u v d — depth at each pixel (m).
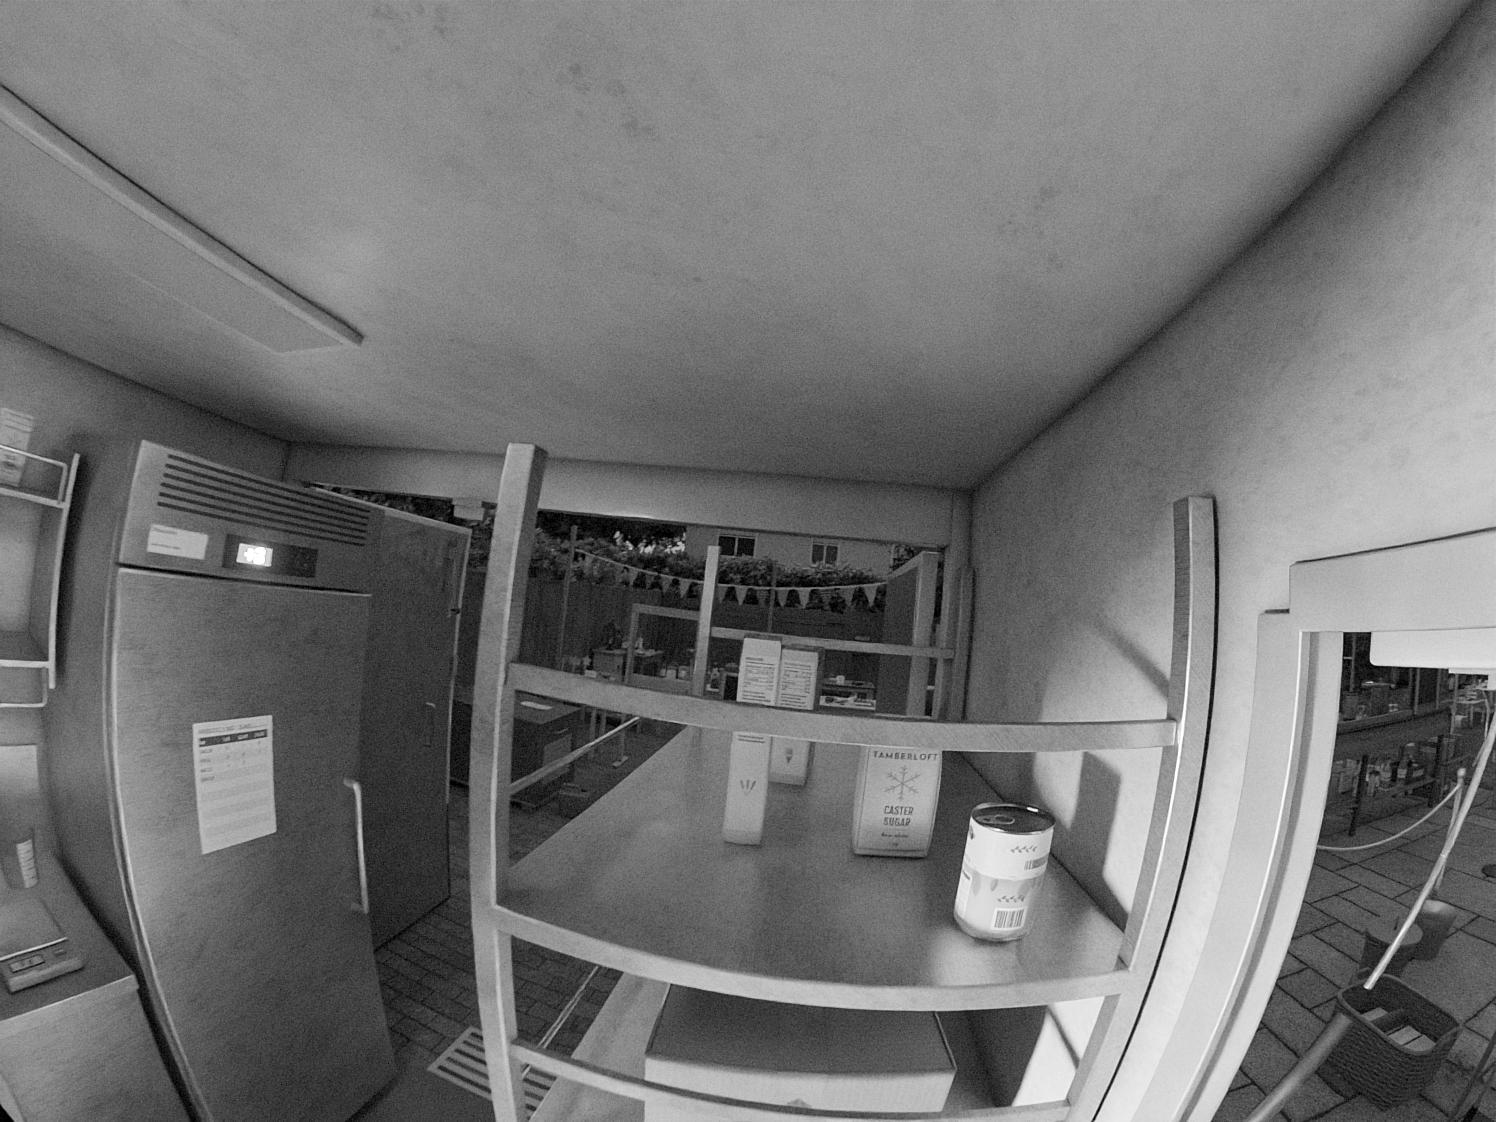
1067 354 0.502
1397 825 2.186
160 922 0.390
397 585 1.872
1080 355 0.498
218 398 0.905
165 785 0.508
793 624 10.167
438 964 1.525
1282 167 0.204
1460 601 0.114
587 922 0.324
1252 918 0.186
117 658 0.461
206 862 0.548
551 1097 0.349
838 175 0.315
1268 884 0.188
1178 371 0.390
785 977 0.289
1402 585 0.150
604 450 1.123
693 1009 0.399
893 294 0.450
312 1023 0.639
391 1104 0.729
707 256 0.421
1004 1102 0.366
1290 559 0.247
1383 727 2.462
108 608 0.475
